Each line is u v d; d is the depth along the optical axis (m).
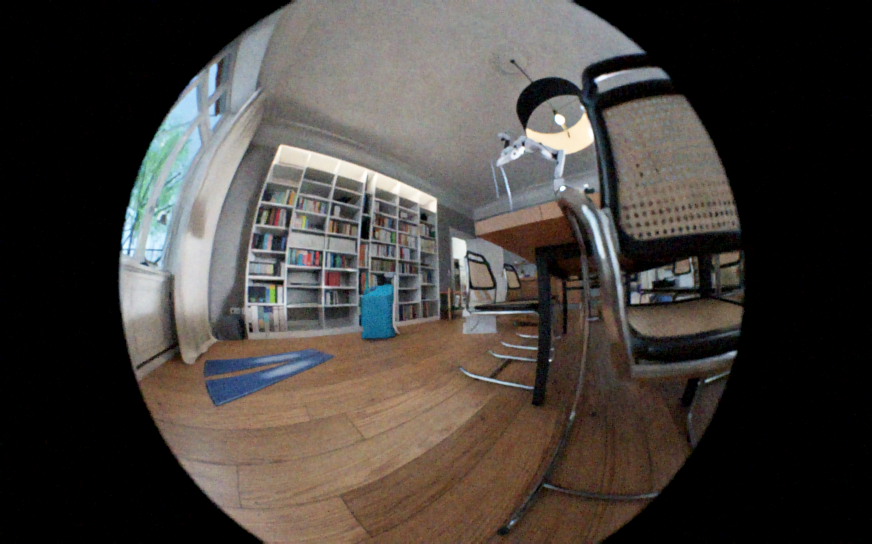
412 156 3.204
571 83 0.519
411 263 3.446
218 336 1.012
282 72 0.683
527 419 0.517
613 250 0.105
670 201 0.062
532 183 3.970
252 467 0.139
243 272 1.579
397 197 3.110
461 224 5.269
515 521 0.105
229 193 1.313
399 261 3.197
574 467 0.212
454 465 0.348
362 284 2.538
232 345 1.012
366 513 0.155
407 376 1.039
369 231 2.697
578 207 0.130
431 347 1.695
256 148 1.489
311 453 0.317
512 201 4.806
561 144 1.141
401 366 1.207
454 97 1.783
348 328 2.296
